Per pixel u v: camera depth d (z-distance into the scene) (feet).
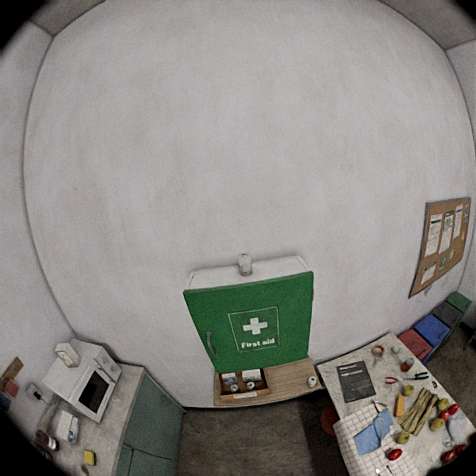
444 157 2.181
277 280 1.749
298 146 1.963
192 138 1.827
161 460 1.082
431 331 2.698
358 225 2.302
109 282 2.155
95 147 1.658
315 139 1.955
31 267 1.620
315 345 2.869
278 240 2.231
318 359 3.034
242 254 1.937
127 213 1.951
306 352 2.126
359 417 1.446
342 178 2.110
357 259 2.446
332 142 1.979
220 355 1.974
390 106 1.867
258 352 2.013
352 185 2.146
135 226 2.004
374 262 2.511
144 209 1.967
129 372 2.391
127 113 1.617
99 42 1.035
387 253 2.507
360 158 2.060
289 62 1.642
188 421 2.974
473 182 2.516
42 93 0.996
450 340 2.895
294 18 1.365
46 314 1.712
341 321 2.769
